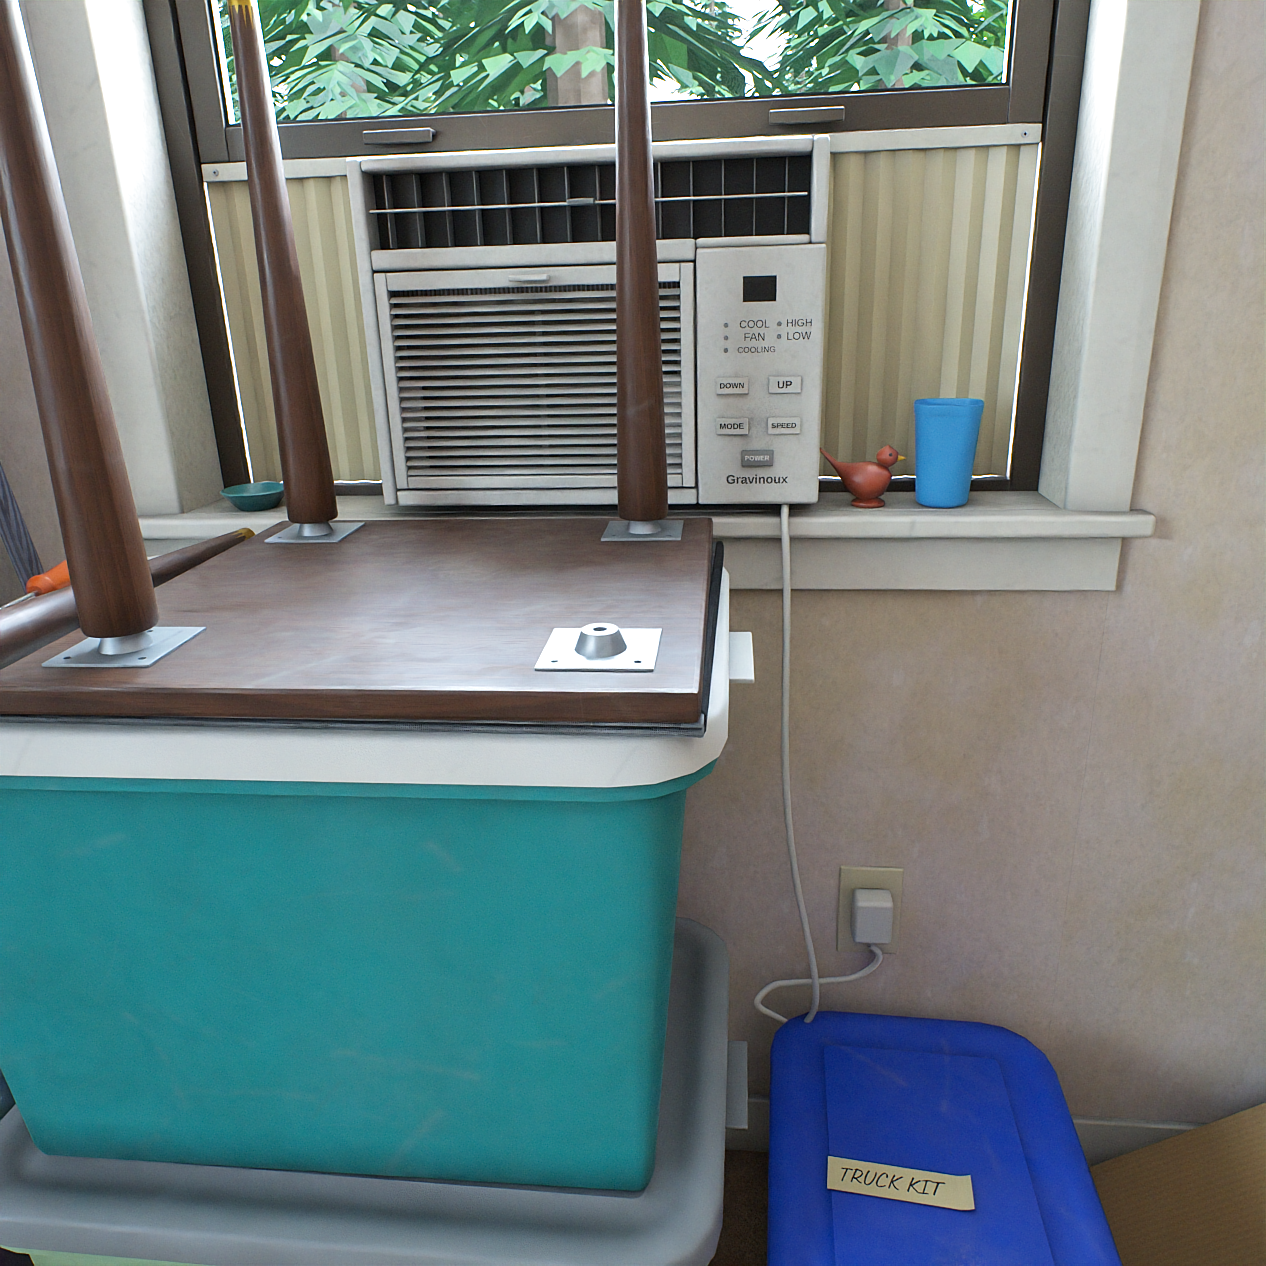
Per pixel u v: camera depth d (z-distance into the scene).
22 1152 0.790
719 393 0.912
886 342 1.018
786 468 0.931
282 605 0.692
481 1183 0.745
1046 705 1.016
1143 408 0.897
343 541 0.867
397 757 0.562
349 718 0.557
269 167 0.786
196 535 1.025
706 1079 0.835
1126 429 0.904
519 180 0.903
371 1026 0.684
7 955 0.687
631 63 0.736
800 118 0.929
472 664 0.572
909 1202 0.899
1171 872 1.063
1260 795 1.022
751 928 1.147
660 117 0.961
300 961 0.665
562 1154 0.718
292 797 0.608
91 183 0.939
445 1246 0.696
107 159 0.933
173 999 0.689
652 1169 0.727
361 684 0.547
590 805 0.590
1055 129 0.919
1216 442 0.913
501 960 0.648
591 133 0.972
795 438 0.921
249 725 0.573
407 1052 0.689
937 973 1.138
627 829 0.598
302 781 0.580
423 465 0.983
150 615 0.605
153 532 1.029
